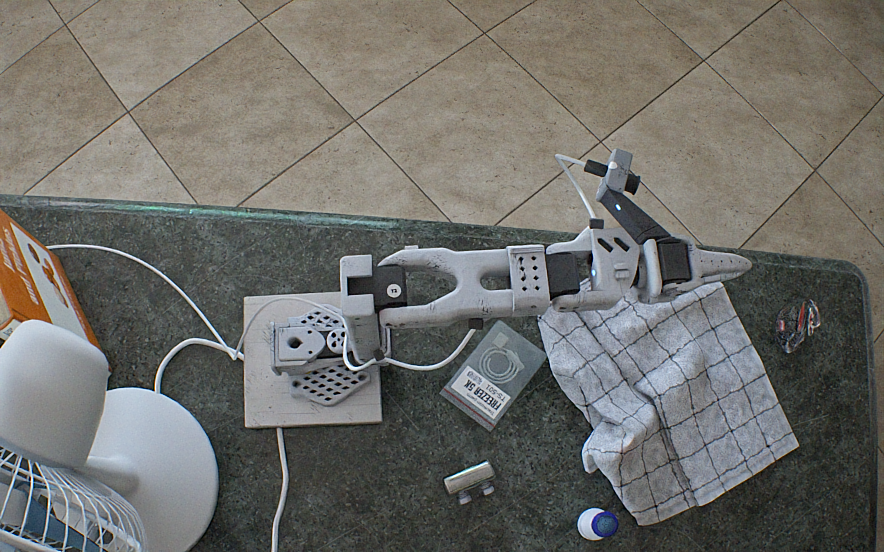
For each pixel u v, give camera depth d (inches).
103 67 78.74
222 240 34.40
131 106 77.10
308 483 31.10
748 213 74.88
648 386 31.81
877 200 76.07
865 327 34.05
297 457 31.44
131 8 81.46
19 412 19.44
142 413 30.90
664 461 31.39
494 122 77.21
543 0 82.57
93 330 32.87
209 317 33.24
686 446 31.00
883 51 83.09
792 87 80.27
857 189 76.39
